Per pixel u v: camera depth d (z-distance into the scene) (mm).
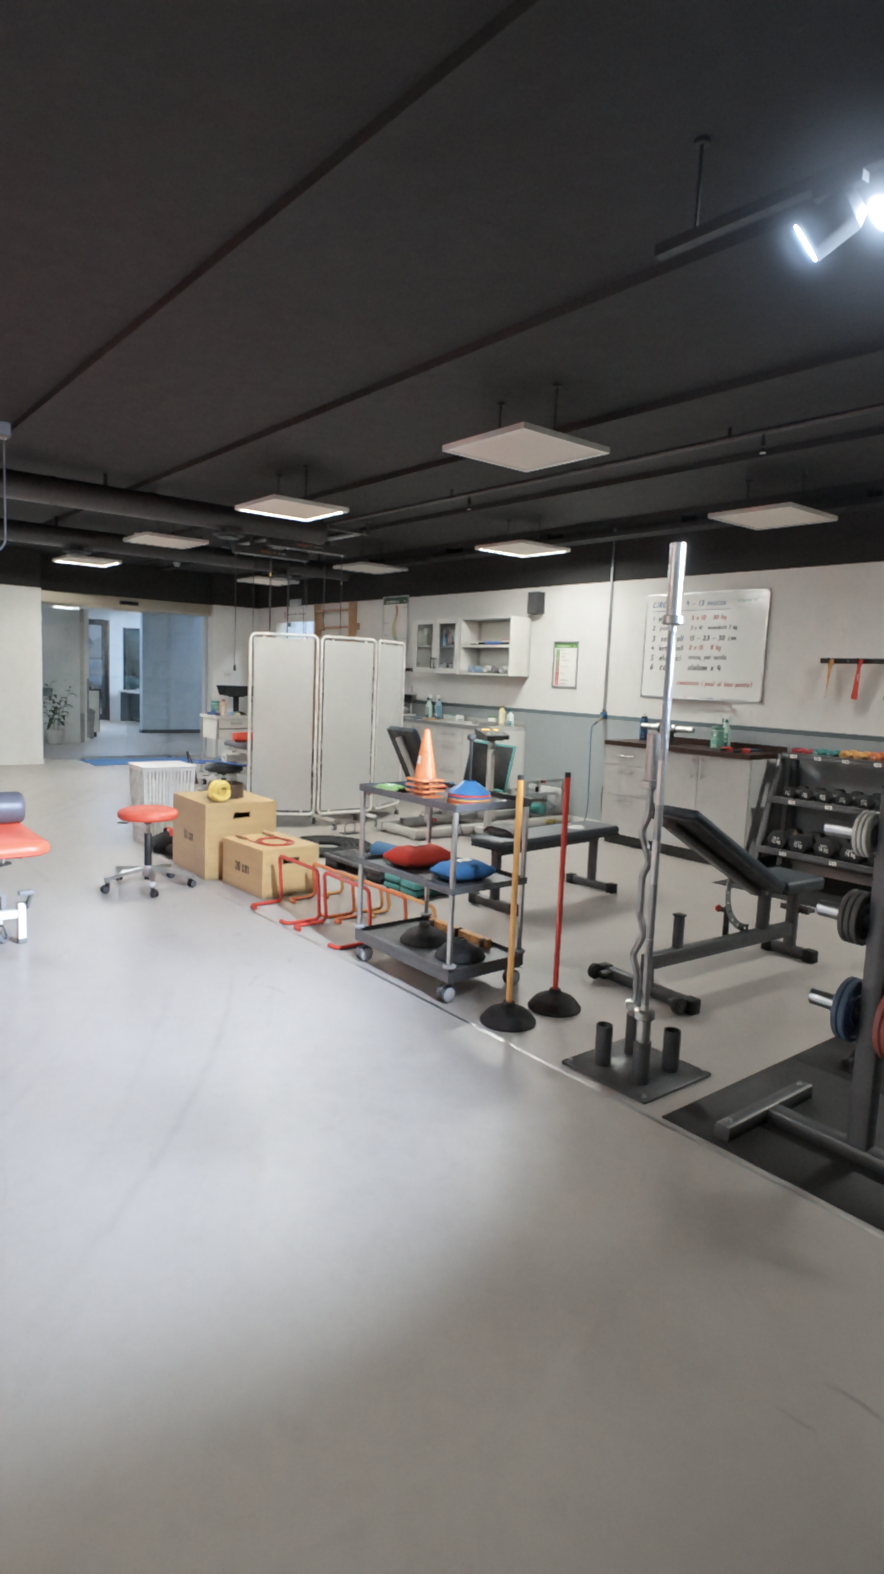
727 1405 1673
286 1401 1641
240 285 3212
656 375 3965
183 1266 1998
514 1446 1565
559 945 3636
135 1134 2550
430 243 2842
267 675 7449
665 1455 1559
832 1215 2296
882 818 2449
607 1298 1951
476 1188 2351
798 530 6566
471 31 1902
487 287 3144
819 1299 1976
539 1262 2062
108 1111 2674
